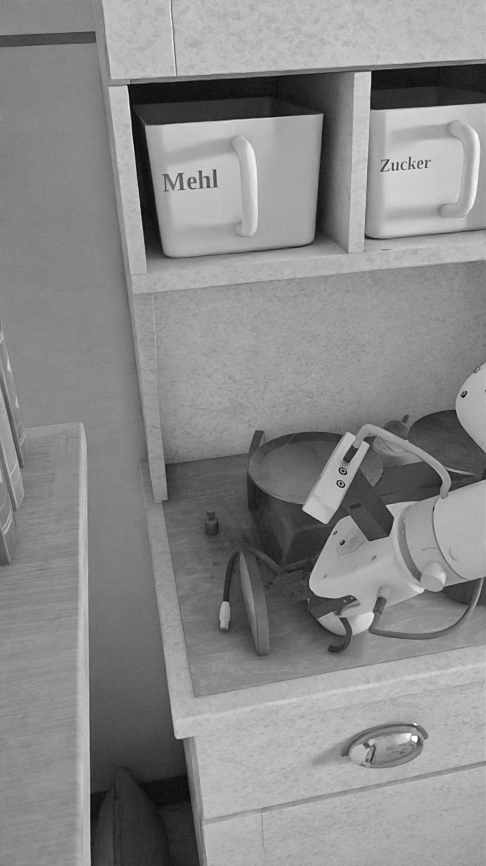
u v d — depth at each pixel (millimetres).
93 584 1232
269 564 744
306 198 704
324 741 792
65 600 347
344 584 630
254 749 776
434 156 707
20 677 306
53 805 255
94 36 842
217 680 741
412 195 723
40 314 990
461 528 563
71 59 850
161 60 593
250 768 790
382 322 1072
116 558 1215
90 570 1216
